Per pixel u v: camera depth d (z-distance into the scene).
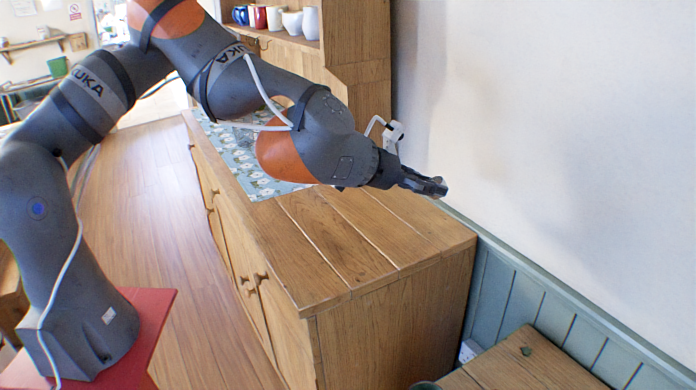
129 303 0.821
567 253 0.763
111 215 2.820
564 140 0.710
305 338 0.855
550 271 0.815
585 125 0.658
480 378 0.762
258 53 2.064
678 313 0.539
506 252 0.901
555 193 0.761
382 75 1.106
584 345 0.745
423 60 1.020
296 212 1.093
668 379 0.558
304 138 0.640
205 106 0.690
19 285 1.438
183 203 2.963
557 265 0.794
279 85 0.646
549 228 0.795
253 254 1.137
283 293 0.845
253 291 1.315
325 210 1.098
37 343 0.575
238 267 1.625
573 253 0.748
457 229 0.994
